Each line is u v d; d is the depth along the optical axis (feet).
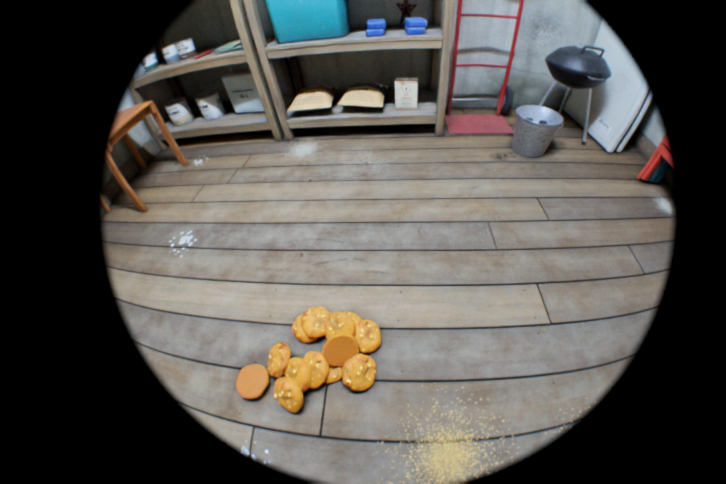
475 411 1.864
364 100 4.767
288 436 1.763
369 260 2.997
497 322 2.396
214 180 4.346
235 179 4.327
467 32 4.901
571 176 3.982
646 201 3.472
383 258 3.008
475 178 4.039
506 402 1.888
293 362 2.022
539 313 2.424
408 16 4.350
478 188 3.852
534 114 4.454
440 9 4.498
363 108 5.103
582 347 2.132
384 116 4.797
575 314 2.372
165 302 2.636
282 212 3.660
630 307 2.333
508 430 1.727
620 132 4.125
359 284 2.780
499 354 2.180
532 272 2.768
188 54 4.175
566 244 3.012
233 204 3.841
